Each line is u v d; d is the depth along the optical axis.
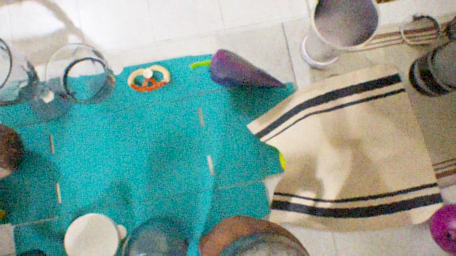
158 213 0.483
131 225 0.481
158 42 1.481
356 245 0.476
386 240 0.476
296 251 0.307
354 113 0.499
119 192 0.488
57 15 1.505
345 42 0.484
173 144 0.496
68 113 0.504
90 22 1.498
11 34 1.496
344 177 0.454
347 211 0.478
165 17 1.496
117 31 1.490
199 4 1.502
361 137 0.490
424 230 0.477
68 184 0.490
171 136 0.497
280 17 1.488
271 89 0.505
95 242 0.469
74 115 0.504
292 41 0.517
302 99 0.495
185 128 0.499
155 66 0.506
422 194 0.482
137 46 1.480
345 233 0.478
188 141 0.496
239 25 1.486
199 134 0.497
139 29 1.490
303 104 0.488
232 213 0.481
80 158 0.495
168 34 1.485
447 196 0.483
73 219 0.483
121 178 0.490
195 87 0.507
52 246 0.479
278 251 0.306
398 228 0.478
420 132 0.494
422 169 0.487
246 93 0.505
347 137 0.471
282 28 0.520
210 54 0.513
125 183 0.489
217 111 0.501
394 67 0.508
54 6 1.510
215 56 0.461
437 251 0.473
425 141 0.493
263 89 0.505
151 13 1.499
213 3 1.501
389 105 0.500
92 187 0.489
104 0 1.511
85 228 0.471
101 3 1.509
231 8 1.497
